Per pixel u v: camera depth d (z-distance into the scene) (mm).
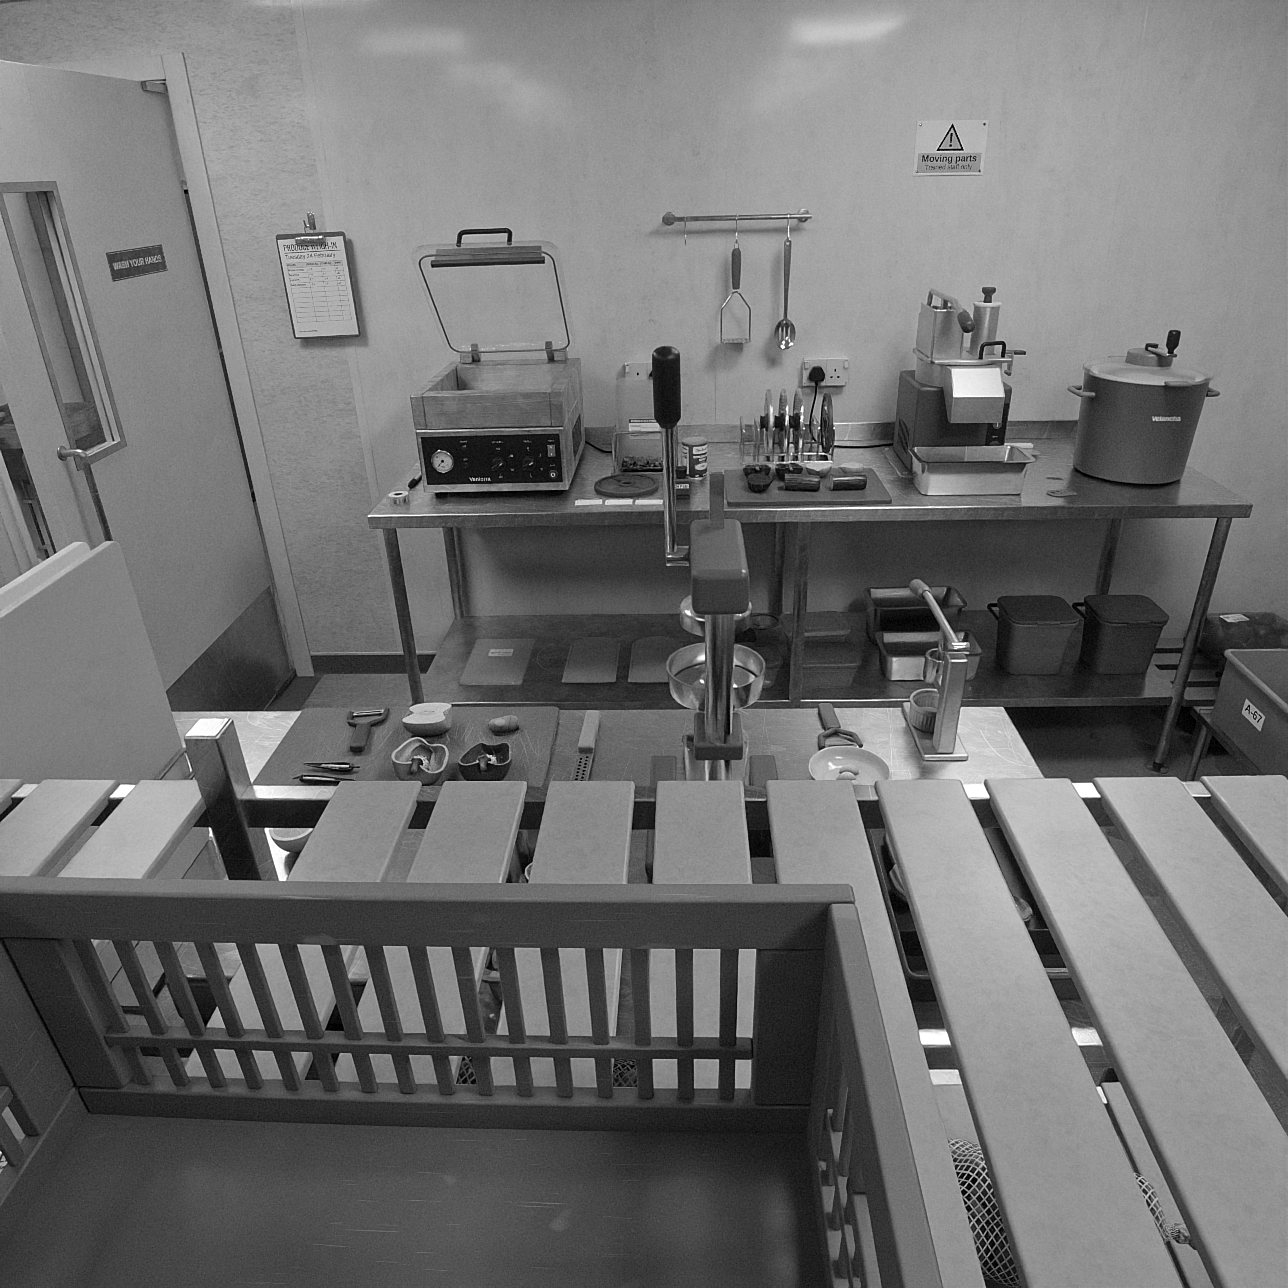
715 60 2561
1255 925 574
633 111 2629
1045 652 2819
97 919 396
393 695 3223
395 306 2907
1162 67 2520
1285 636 3336
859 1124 304
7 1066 408
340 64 2593
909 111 2602
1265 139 2591
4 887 393
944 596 3133
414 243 2817
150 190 2581
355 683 3307
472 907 384
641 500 2537
